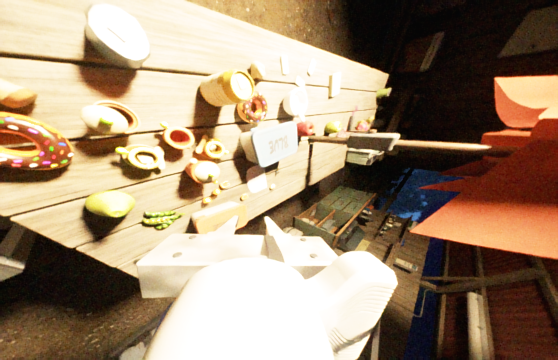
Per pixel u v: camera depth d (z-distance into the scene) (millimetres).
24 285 802
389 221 2925
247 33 354
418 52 1742
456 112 2035
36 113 220
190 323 52
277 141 482
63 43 210
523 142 462
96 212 274
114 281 1116
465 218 376
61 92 226
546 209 315
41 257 794
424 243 2695
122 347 1379
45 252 799
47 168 233
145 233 406
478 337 1327
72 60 223
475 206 368
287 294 65
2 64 189
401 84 2209
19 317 848
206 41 311
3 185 229
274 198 764
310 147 774
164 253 104
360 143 592
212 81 296
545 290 1253
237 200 588
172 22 268
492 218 353
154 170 353
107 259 372
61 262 862
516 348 1186
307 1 1137
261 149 452
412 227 2790
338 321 78
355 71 735
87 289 1018
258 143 433
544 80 337
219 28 316
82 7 207
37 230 272
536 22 1371
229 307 55
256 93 402
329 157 990
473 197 370
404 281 2137
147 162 308
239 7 880
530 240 324
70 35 211
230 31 330
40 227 273
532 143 315
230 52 348
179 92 319
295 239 140
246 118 422
